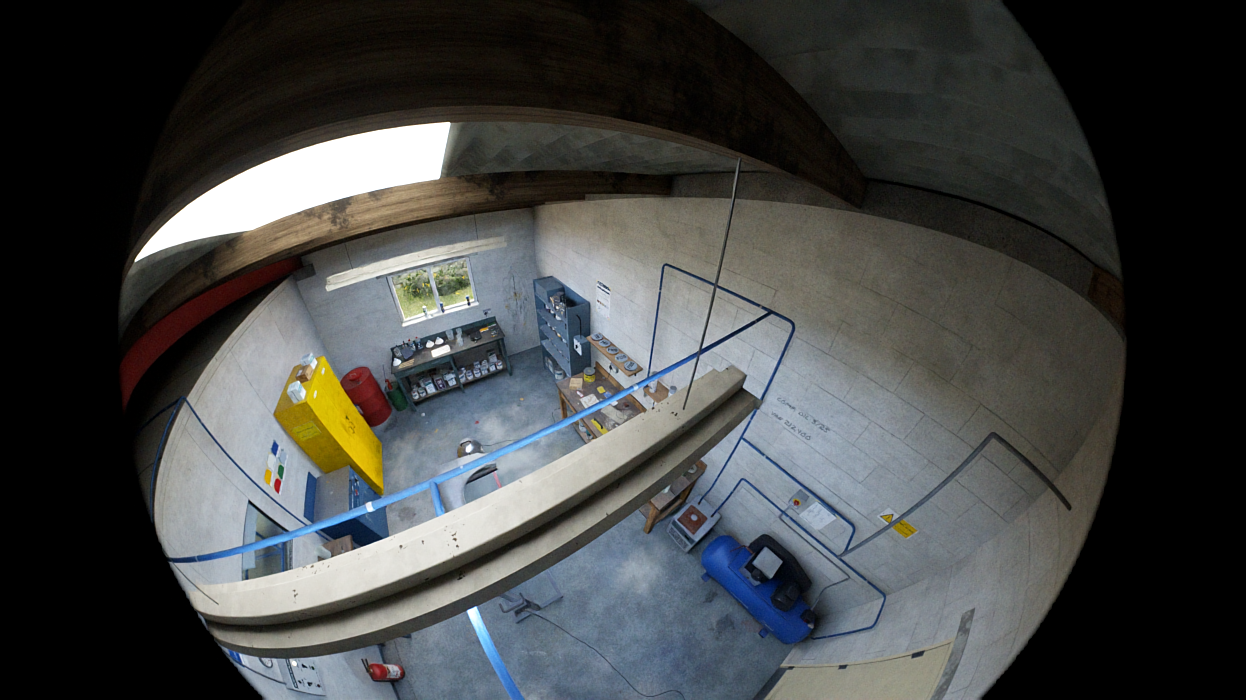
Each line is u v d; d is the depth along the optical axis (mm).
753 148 314
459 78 115
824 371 1412
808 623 1382
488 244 2483
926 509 920
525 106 149
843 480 1411
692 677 1447
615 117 191
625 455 533
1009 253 458
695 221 1869
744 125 282
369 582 245
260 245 577
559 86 153
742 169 1365
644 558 2514
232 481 654
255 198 347
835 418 1406
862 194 917
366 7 51
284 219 625
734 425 719
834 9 128
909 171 573
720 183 1599
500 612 1874
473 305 4438
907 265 896
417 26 79
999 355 575
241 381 1077
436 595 296
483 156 879
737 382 741
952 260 707
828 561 1562
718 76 222
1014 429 495
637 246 2477
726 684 1345
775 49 223
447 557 323
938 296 803
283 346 1875
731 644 1687
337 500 1694
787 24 180
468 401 4271
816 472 1582
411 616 252
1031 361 420
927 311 863
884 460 1161
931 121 231
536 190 1366
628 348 3139
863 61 201
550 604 2028
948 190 590
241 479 759
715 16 214
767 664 1444
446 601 293
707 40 190
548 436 3860
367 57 73
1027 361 441
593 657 1624
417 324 3933
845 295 1203
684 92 212
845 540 1424
